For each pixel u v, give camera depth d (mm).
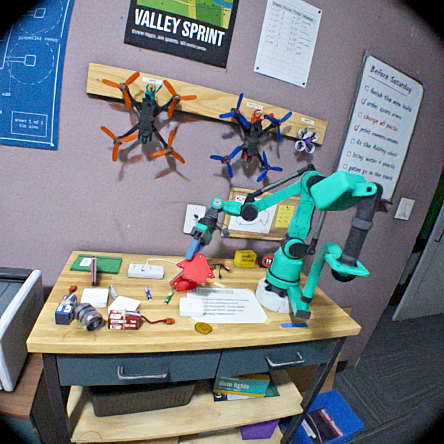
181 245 1022
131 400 753
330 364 841
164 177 909
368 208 387
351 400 1463
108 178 857
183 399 834
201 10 746
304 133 943
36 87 696
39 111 722
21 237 838
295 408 918
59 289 672
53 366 543
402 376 1708
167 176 911
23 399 562
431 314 2655
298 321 756
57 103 730
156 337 589
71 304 578
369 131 1068
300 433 1118
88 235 906
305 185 703
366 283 1434
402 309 2400
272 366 702
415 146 1186
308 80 925
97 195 867
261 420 859
